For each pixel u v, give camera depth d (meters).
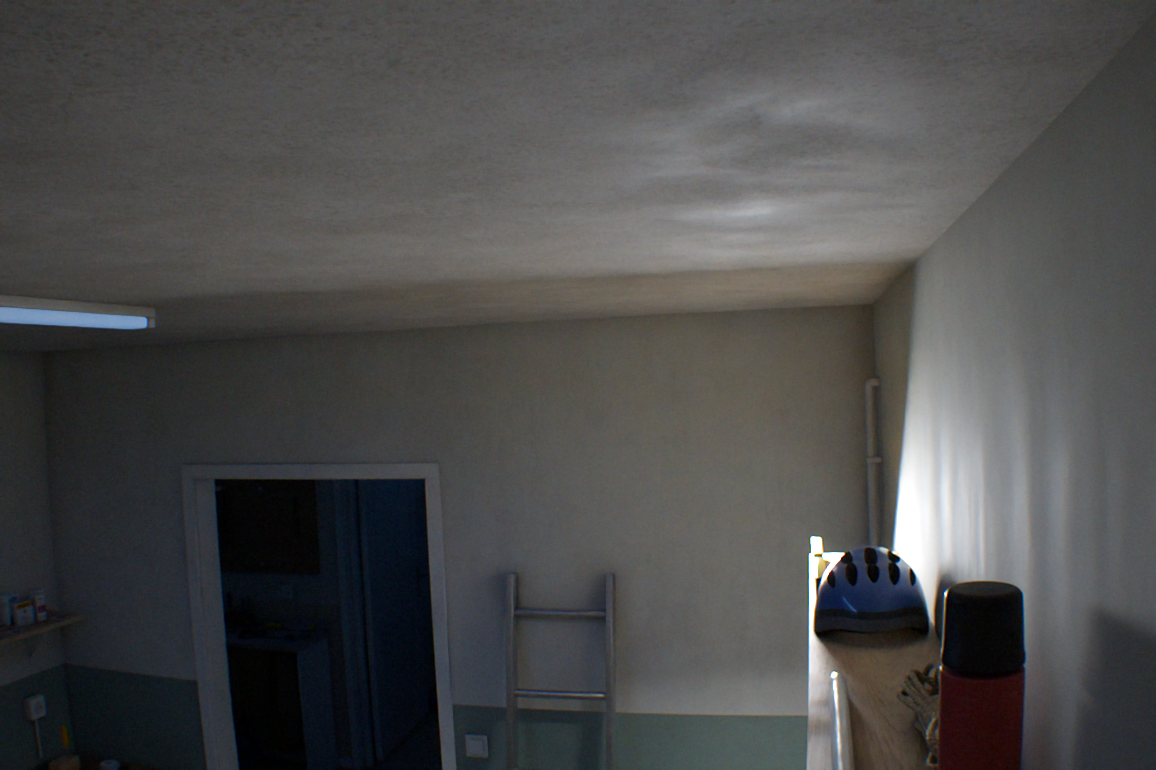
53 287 1.508
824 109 0.671
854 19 0.489
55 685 3.590
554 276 1.764
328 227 1.096
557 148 0.768
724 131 0.730
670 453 3.078
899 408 2.163
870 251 1.546
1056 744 0.724
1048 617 0.772
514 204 1.012
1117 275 0.571
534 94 0.615
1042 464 0.798
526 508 3.188
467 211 1.041
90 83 0.521
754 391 3.018
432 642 7.192
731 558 3.028
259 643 5.315
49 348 3.440
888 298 2.327
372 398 3.323
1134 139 0.516
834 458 2.957
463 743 3.234
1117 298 0.573
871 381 2.759
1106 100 0.561
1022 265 0.847
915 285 1.732
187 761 3.508
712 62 0.561
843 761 0.988
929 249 1.505
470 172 0.843
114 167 0.730
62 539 3.655
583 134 0.726
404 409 3.294
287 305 2.115
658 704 3.076
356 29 0.478
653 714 3.079
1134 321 0.542
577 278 1.818
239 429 3.450
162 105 0.579
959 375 1.260
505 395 3.209
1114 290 0.579
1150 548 0.518
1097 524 0.631
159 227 1.020
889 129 0.731
